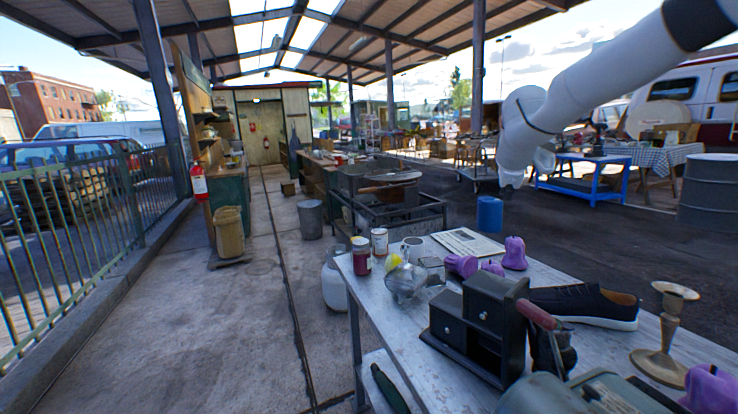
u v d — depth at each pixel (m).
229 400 1.510
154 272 2.970
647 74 0.325
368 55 15.317
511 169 0.625
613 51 0.338
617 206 3.890
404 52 14.110
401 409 1.103
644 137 4.168
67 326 2.033
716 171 2.951
